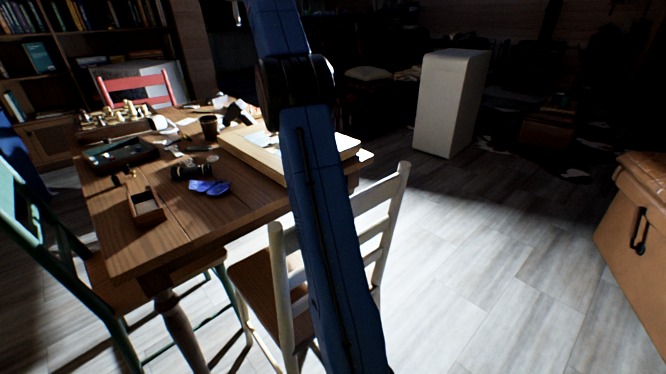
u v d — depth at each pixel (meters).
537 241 1.727
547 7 4.154
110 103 1.765
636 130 3.158
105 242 0.710
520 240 1.738
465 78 2.261
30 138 2.458
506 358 1.162
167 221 0.775
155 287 0.731
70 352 1.223
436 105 2.481
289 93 0.436
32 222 0.781
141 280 0.699
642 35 3.667
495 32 5.046
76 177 2.534
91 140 1.226
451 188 2.246
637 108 3.796
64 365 1.178
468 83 2.341
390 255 1.657
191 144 1.221
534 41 4.458
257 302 0.895
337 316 0.434
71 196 2.271
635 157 1.384
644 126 3.253
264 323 0.837
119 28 2.672
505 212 1.973
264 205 0.829
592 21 4.125
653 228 1.238
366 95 2.885
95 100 2.678
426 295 1.423
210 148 1.177
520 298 1.397
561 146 2.466
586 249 1.662
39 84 2.593
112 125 1.262
